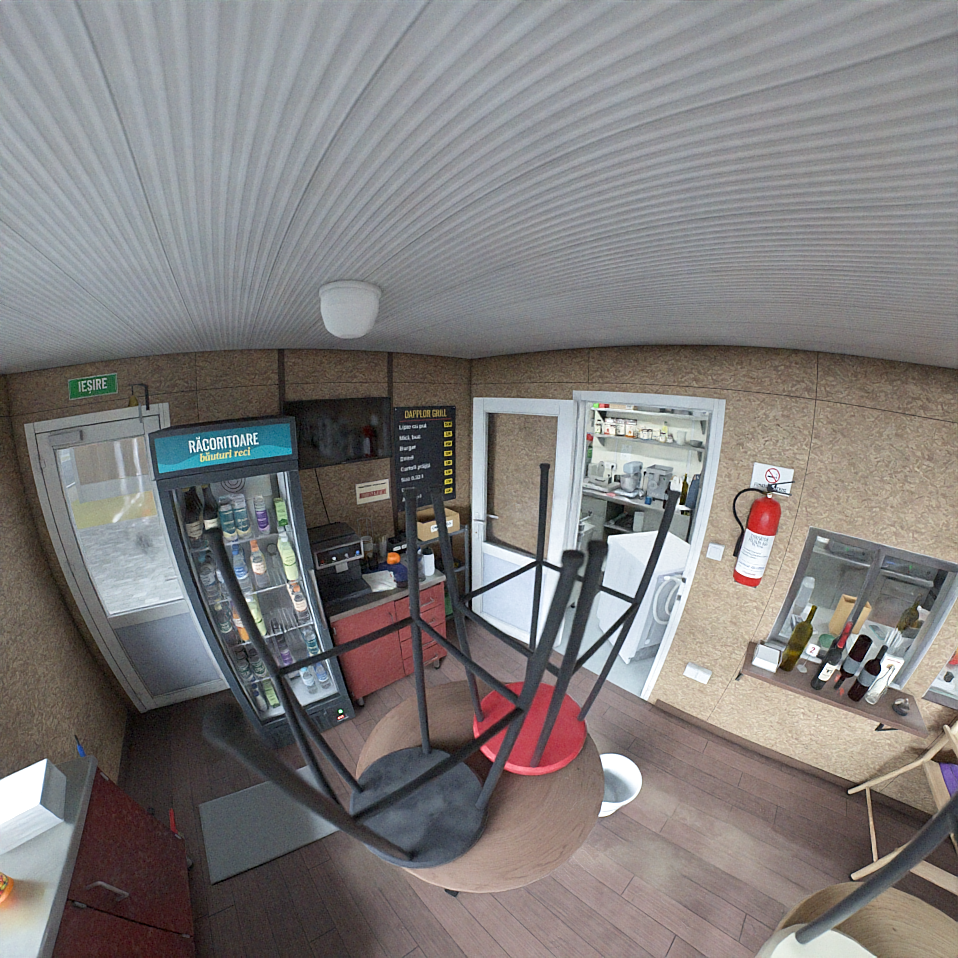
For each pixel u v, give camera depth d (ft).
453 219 1.576
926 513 1.949
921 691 1.696
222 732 0.357
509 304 3.403
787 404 3.487
